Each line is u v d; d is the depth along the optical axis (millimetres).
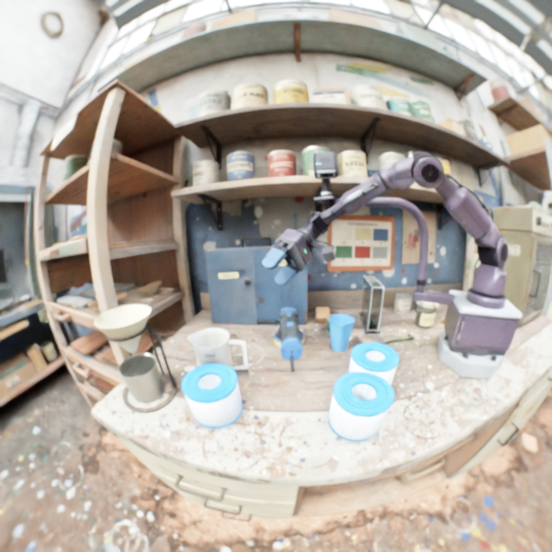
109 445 535
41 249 433
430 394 270
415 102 500
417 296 445
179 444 213
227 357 395
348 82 657
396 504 272
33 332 847
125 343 279
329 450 213
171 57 532
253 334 638
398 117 488
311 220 471
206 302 862
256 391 371
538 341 182
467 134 472
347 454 197
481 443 205
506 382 167
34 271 723
